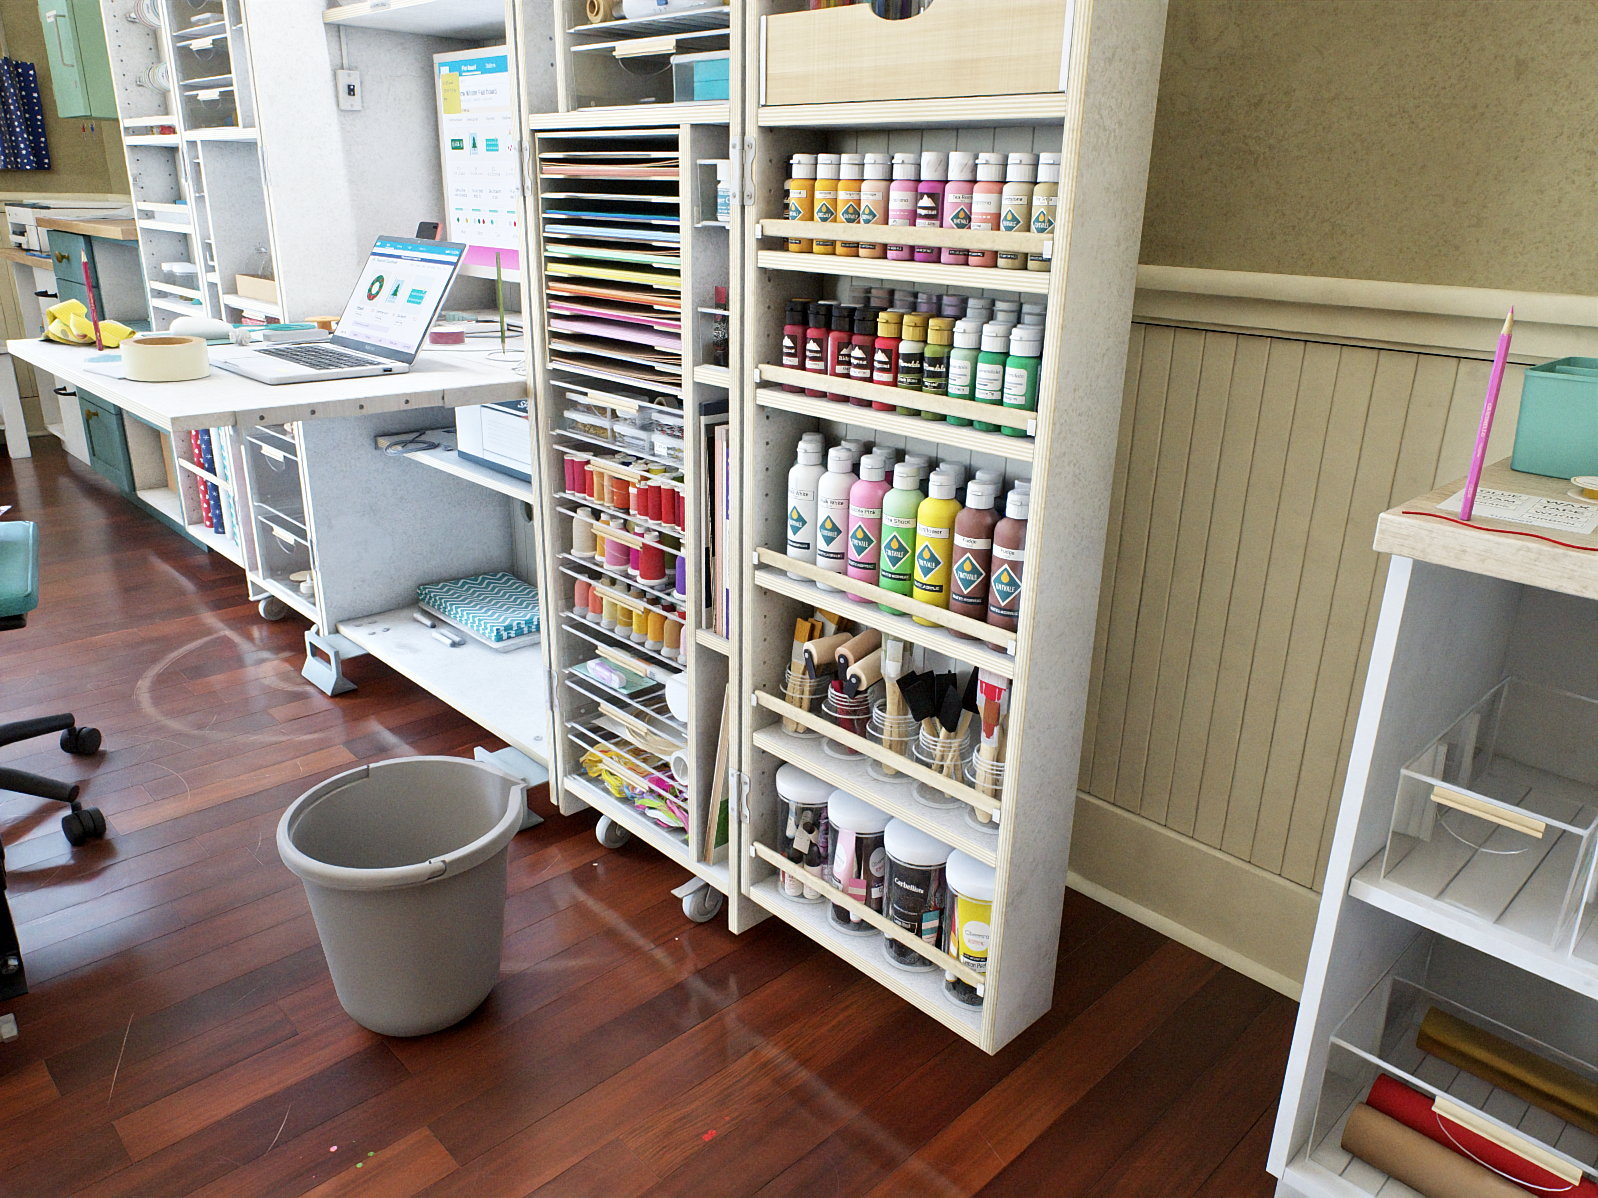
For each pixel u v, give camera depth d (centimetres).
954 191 109.1
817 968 160.6
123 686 243.1
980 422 112.8
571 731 186.9
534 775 194.1
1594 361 115.1
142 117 279.7
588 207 163.5
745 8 122.6
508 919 169.5
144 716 229.9
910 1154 129.9
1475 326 124.6
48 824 191.0
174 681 246.1
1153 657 164.1
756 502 138.8
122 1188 122.9
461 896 136.3
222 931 165.1
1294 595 147.2
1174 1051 146.7
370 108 230.1
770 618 145.8
